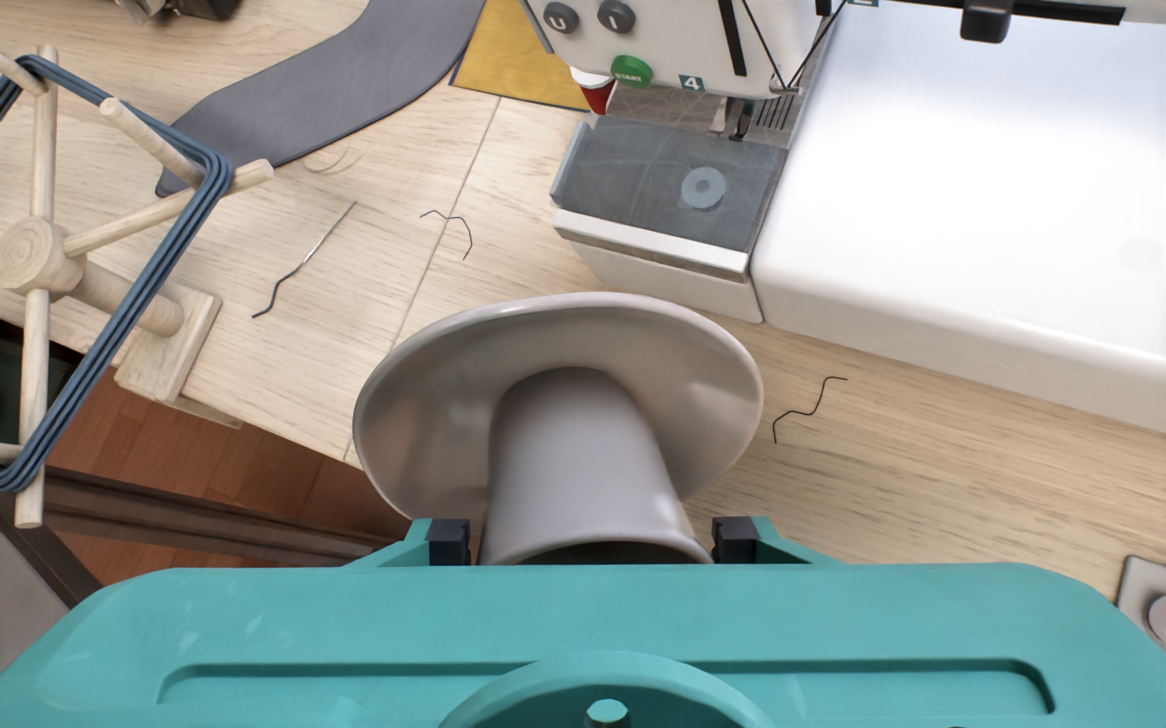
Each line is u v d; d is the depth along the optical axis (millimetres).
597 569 178
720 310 449
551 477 214
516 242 524
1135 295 329
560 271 508
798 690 141
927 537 403
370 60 602
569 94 544
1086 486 389
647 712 118
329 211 577
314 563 1071
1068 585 169
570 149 431
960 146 369
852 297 367
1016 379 380
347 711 117
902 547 405
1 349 1412
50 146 511
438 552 215
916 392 425
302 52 628
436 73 582
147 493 829
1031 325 338
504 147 549
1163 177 339
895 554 405
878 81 390
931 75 383
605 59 322
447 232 542
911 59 388
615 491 209
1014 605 162
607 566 180
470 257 531
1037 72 368
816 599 165
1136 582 367
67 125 689
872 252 366
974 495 403
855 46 399
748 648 149
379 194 569
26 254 472
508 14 580
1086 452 394
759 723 120
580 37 314
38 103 520
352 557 1149
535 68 559
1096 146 351
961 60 380
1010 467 402
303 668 146
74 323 619
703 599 165
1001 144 363
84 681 135
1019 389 391
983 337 350
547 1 301
